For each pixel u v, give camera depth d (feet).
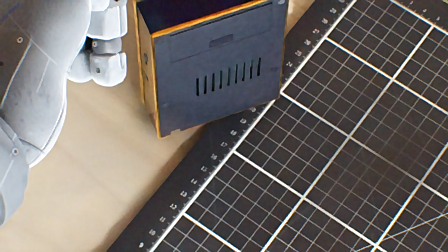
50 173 2.249
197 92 2.258
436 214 2.248
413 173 2.287
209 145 2.289
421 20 2.462
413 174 2.286
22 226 2.193
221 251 2.184
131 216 2.216
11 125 1.657
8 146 1.625
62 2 1.721
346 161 2.291
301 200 2.245
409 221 2.237
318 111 2.341
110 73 1.922
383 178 2.278
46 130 1.671
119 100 2.335
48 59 1.693
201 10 2.031
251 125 2.316
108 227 2.202
